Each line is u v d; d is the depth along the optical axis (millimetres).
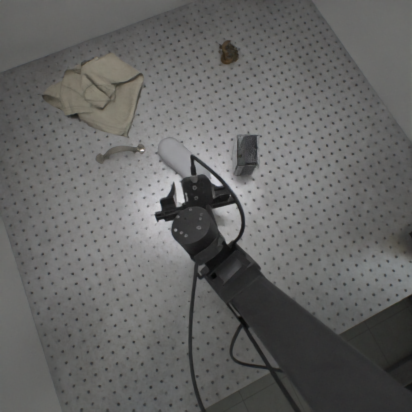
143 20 616
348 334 1272
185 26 613
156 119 558
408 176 537
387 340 1268
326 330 161
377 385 121
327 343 153
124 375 448
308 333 166
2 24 492
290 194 525
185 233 283
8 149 542
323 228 510
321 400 131
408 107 526
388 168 540
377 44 529
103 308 472
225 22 617
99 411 436
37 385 410
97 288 480
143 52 596
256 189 526
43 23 523
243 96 573
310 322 172
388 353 1255
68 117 562
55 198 517
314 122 561
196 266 294
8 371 373
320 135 555
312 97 575
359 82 585
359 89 581
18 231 501
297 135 554
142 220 517
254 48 602
